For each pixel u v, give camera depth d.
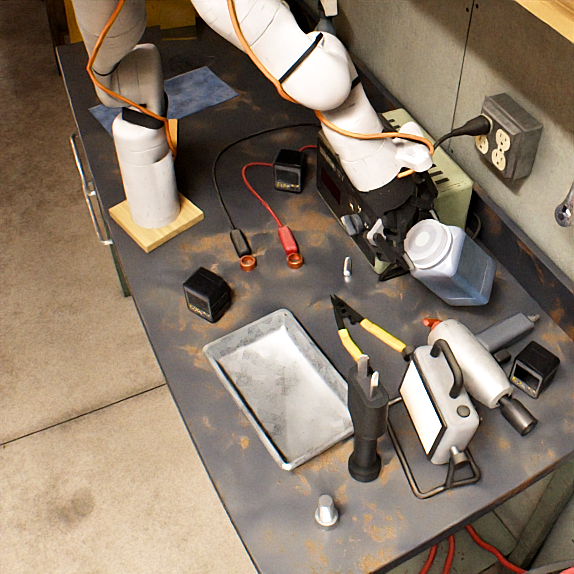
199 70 1.518
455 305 1.076
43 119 2.566
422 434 0.841
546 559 1.481
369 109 0.840
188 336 0.978
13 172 2.297
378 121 0.856
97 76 0.868
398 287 1.148
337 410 0.937
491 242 1.243
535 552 1.454
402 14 1.325
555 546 1.426
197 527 1.511
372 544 0.795
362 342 1.044
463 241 1.010
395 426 0.940
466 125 1.077
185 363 0.940
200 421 0.874
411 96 1.379
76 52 1.489
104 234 2.184
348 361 1.011
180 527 1.498
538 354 1.008
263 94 1.500
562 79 1.011
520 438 0.964
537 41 1.032
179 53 1.565
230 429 0.876
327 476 0.856
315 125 1.442
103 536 1.418
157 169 1.045
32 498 1.429
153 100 0.966
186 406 0.886
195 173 1.259
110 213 1.118
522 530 1.533
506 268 1.227
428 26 1.262
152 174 1.042
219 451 0.846
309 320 1.055
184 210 1.156
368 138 0.833
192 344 0.969
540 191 1.124
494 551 1.435
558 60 1.006
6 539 1.322
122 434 1.652
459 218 1.188
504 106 1.092
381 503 0.843
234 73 1.542
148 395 1.767
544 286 1.148
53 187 2.291
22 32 3.026
